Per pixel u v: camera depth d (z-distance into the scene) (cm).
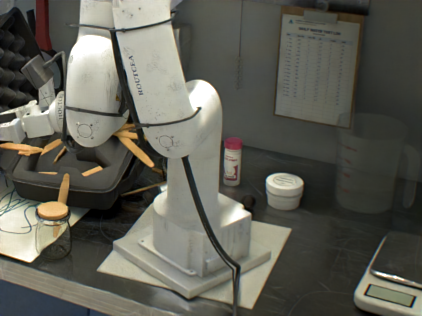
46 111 145.7
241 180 171.2
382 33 162.9
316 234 152.4
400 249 140.8
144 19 121.0
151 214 159.9
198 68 185.3
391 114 167.2
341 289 137.5
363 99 169.0
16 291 152.0
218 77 183.6
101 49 133.3
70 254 149.1
